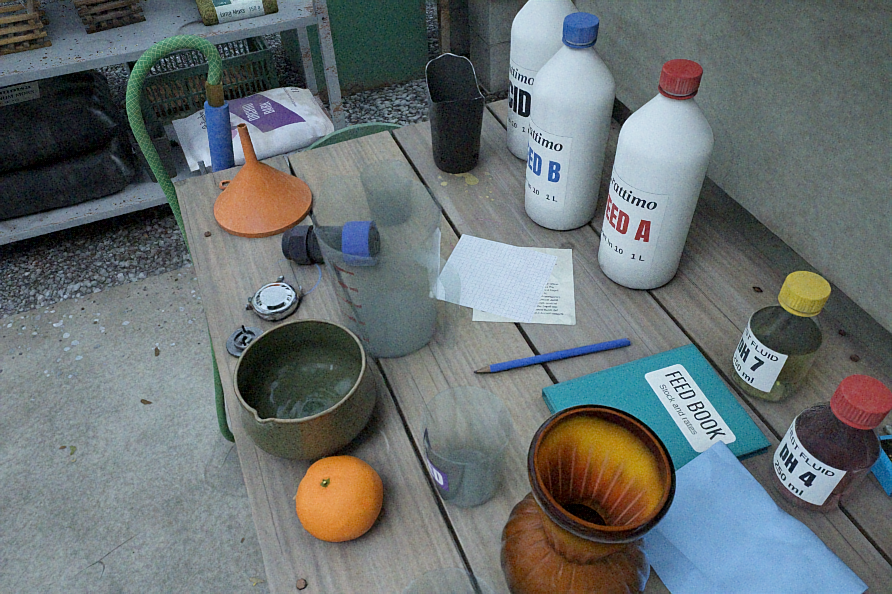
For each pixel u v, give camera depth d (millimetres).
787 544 526
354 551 558
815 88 639
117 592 1401
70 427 1677
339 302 656
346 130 1212
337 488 543
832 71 618
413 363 690
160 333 1877
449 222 849
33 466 1607
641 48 859
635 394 640
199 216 860
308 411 635
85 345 1856
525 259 786
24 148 1857
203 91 2560
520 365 677
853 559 543
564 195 777
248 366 609
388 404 656
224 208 838
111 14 1836
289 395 645
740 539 540
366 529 547
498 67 2622
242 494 1539
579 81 692
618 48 904
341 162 931
